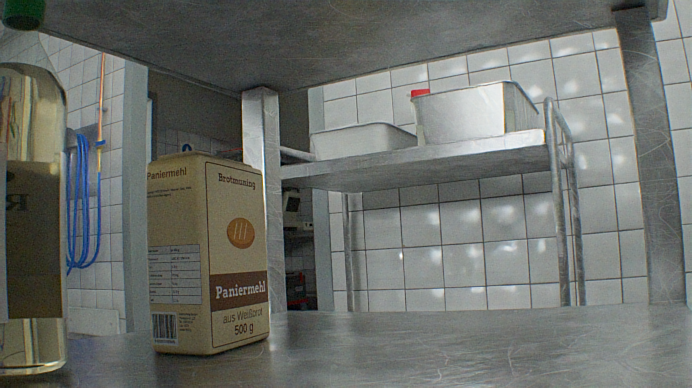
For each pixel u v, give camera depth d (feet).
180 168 1.399
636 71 1.740
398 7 1.776
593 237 5.503
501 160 4.813
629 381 0.804
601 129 5.549
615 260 5.370
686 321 1.258
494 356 1.149
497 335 1.424
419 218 6.473
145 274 9.039
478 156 4.539
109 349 1.443
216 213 1.413
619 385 0.791
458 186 6.276
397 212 6.615
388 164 4.714
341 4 1.734
